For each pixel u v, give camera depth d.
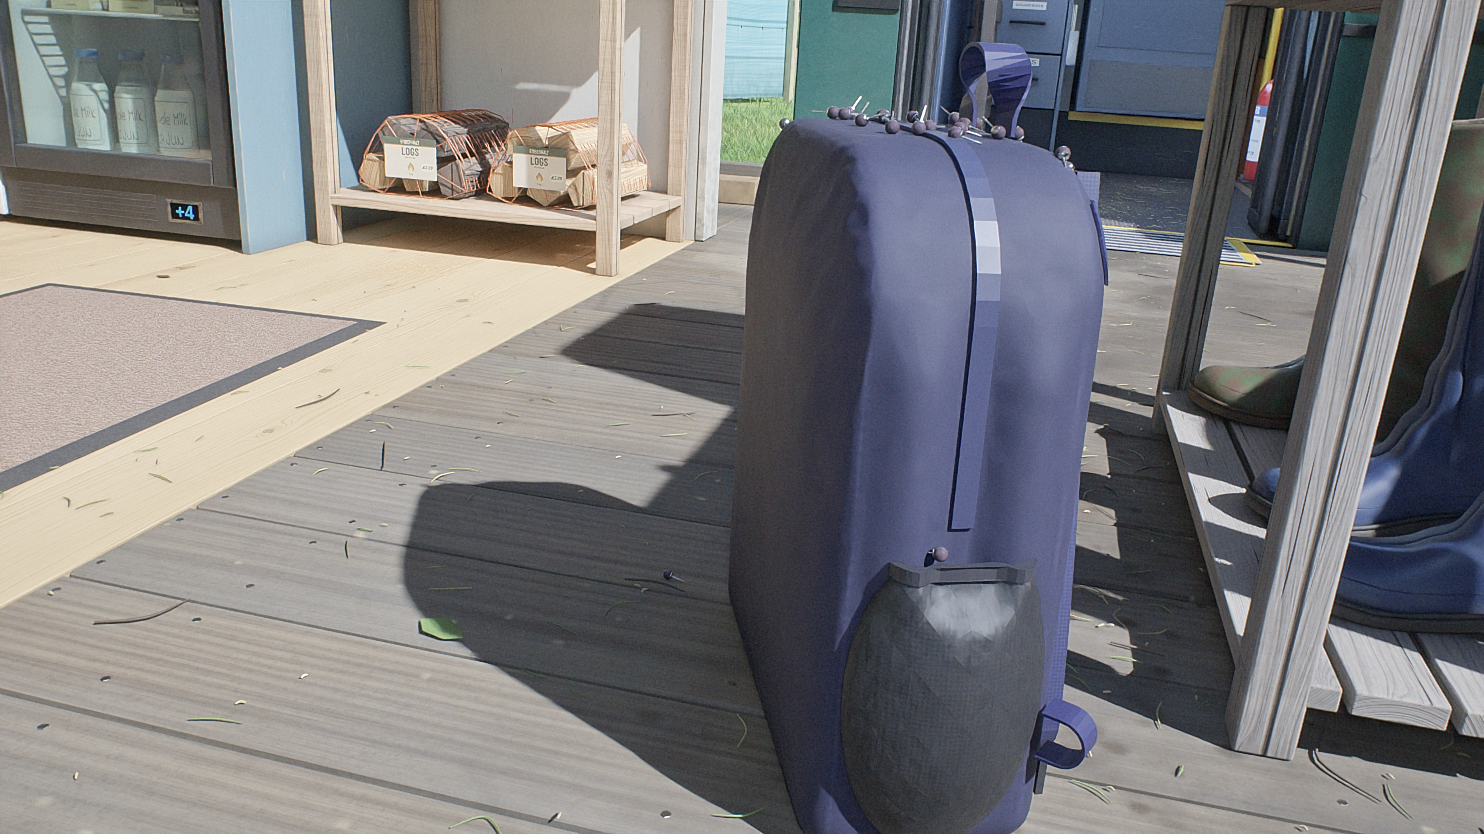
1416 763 0.748
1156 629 0.907
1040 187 0.561
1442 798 0.713
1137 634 0.898
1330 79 2.741
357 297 1.806
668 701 0.772
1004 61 0.627
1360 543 0.829
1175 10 4.144
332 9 2.202
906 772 0.579
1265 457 1.138
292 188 2.159
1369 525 0.944
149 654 0.789
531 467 1.162
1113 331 1.879
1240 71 1.233
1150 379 1.610
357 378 1.408
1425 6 0.595
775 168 0.697
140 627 0.822
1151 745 0.753
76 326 1.541
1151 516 1.130
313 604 0.868
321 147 2.132
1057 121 4.433
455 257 2.149
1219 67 1.237
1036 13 4.112
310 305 1.741
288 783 0.666
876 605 0.569
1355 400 0.664
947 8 3.266
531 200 2.225
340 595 0.884
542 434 1.255
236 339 1.524
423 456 1.173
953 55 3.659
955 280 0.537
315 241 2.222
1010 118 0.621
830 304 0.560
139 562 0.916
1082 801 0.693
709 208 2.459
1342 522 0.687
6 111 2.130
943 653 0.558
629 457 1.204
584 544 0.997
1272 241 2.947
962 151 0.570
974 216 0.542
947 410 0.548
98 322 1.566
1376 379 0.657
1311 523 0.692
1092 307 0.553
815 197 0.597
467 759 0.698
